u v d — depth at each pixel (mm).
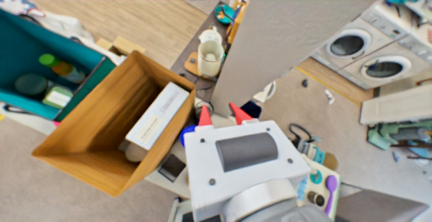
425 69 1700
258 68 284
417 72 1765
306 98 2023
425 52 1542
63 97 426
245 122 204
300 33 187
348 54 1913
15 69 469
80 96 361
